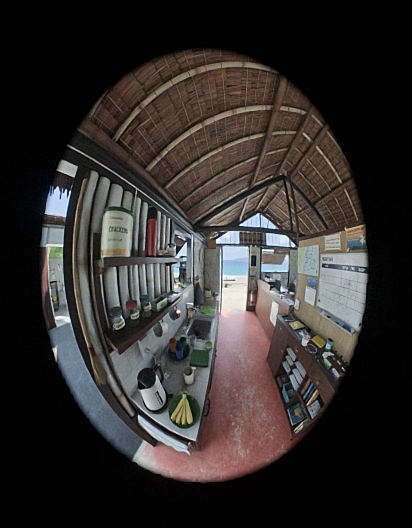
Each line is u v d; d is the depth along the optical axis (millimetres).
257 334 2022
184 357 705
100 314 247
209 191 1298
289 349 749
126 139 265
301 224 1925
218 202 1723
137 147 364
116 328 257
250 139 635
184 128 428
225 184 1300
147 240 499
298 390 324
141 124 249
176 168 731
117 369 256
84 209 157
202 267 2506
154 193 642
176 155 604
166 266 876
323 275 519
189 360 683
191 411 301
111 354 251
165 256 640
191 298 1583
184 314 1274
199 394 412
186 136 476
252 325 2420
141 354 455
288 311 1201
